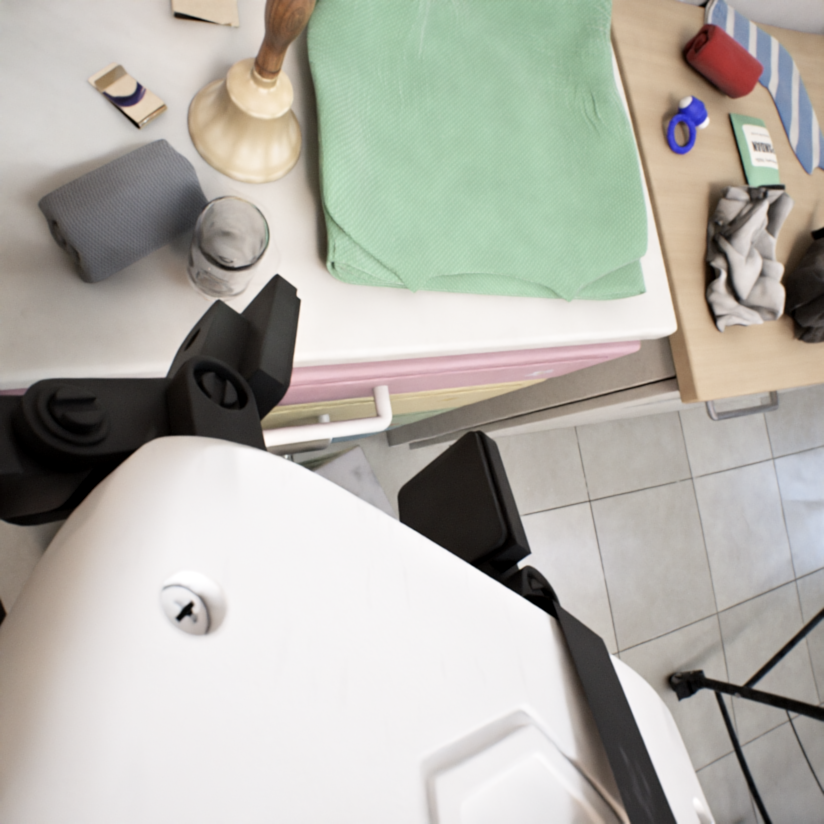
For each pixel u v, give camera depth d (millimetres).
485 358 547
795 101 831
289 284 128
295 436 514
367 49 471
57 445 71
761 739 1776
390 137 475
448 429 1167
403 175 477
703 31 719
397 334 471
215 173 432
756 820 1715
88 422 74
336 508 67
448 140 502
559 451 1637
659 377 711
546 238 534
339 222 428
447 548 139
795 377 730
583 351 596
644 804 67
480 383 661
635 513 1708
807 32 904
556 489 1612
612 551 1654
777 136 805
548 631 84
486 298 511
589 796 65
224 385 94
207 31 447
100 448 75
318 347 442
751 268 656
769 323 725
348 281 456
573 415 902
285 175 454
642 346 728
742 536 1872
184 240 416
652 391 734
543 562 1558
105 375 387
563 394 862
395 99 482
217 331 111
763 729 1786
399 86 486
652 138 692
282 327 113
